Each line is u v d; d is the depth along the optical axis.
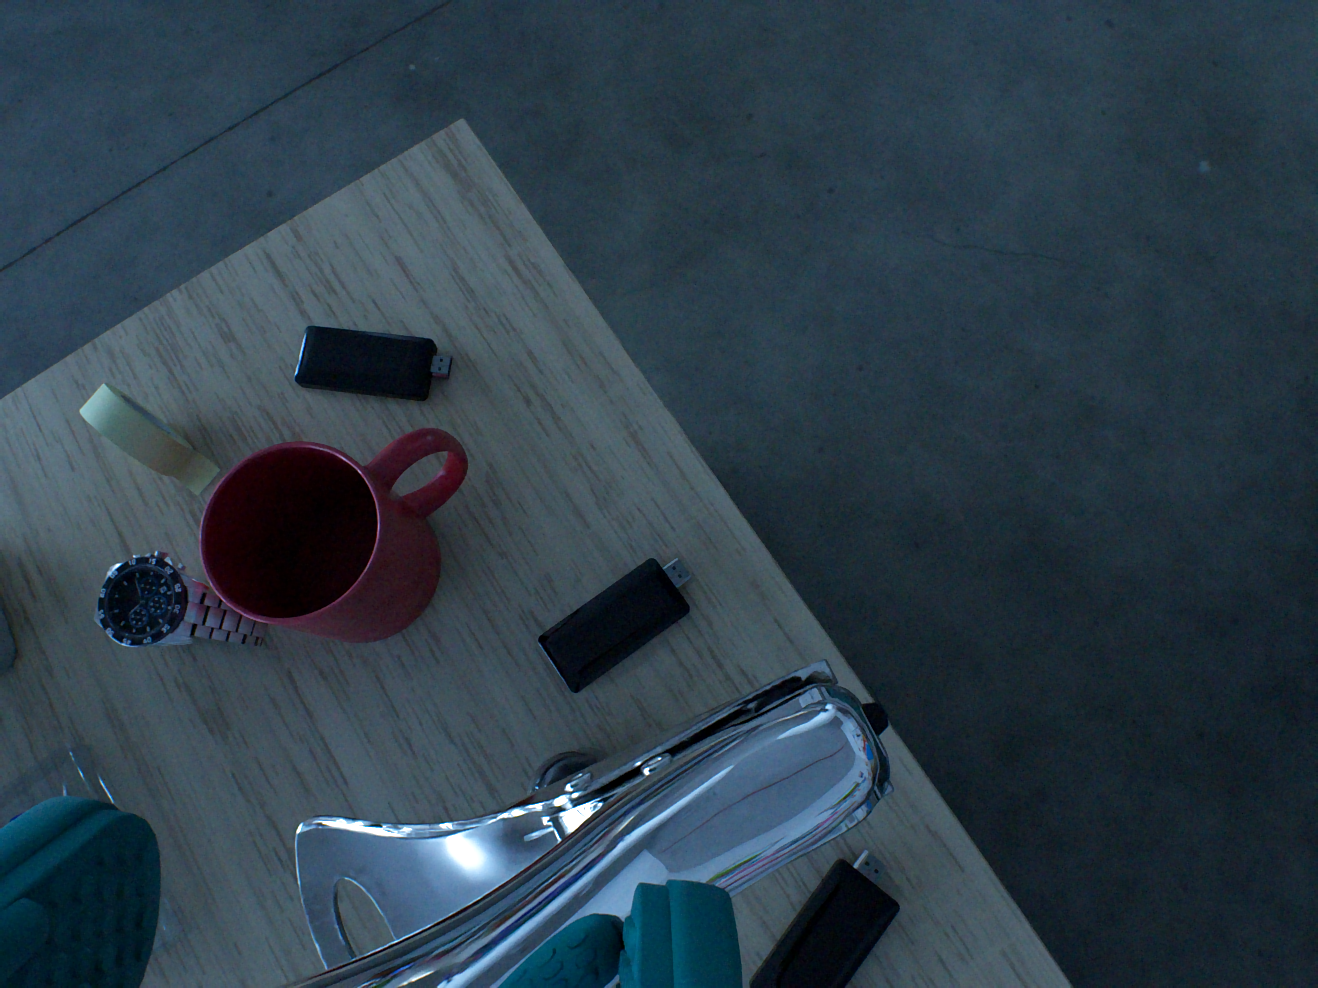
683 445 0.491
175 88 1.703
